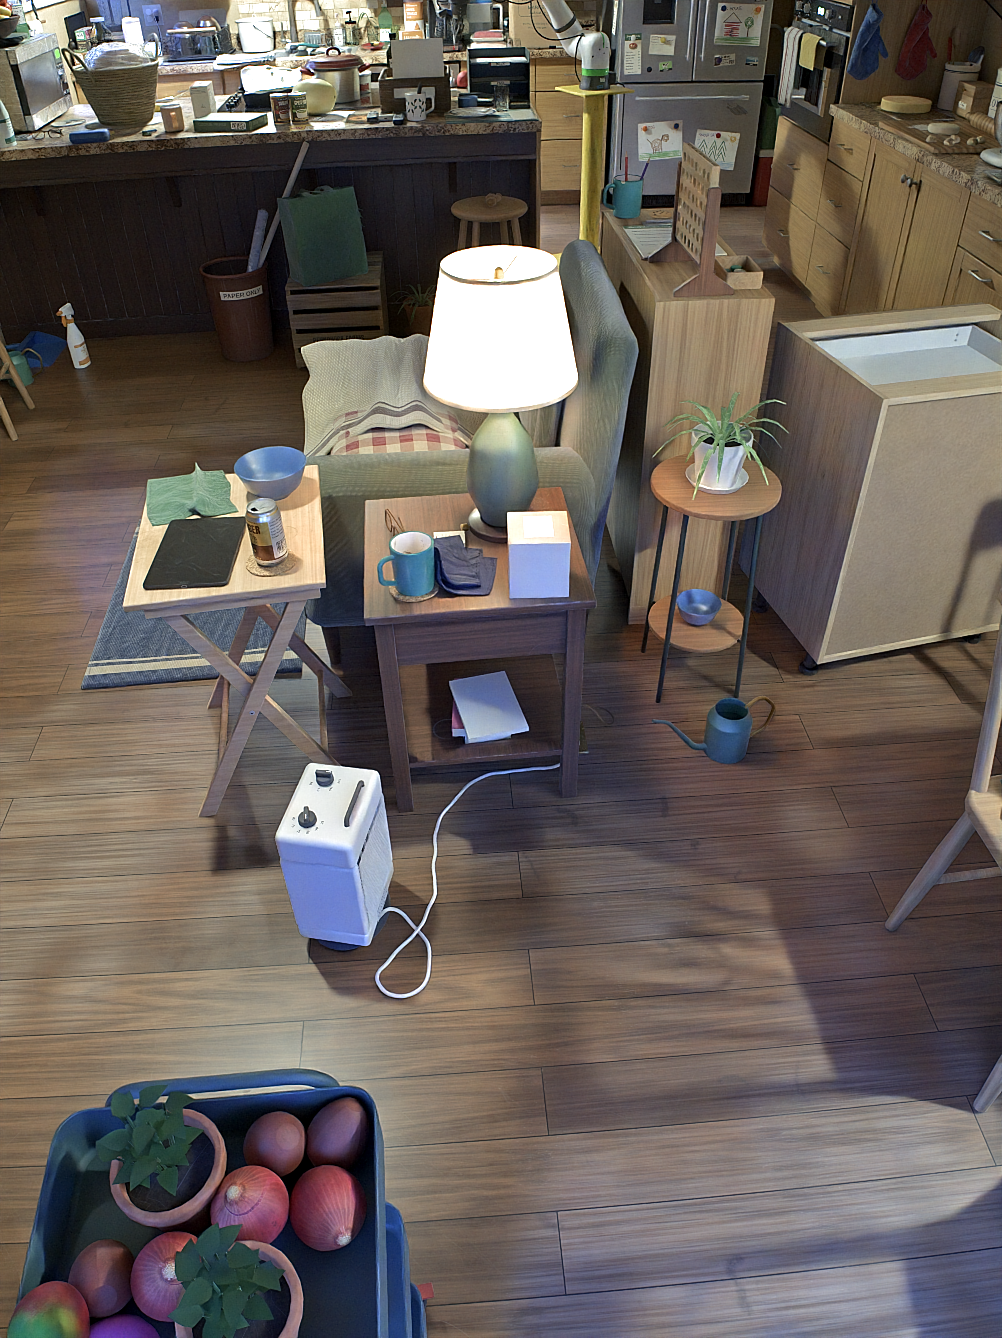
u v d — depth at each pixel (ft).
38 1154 5.277
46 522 10.614
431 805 7.273
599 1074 5.612
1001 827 5.089
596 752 7.673
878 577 7.524
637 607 8.826
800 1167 5.162
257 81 13.840
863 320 7.556
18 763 7.692
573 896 6.604
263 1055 5.739
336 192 12.682
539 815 7.176
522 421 8.000
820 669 8.403
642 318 7.544
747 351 7.281
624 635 8.825
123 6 18.946
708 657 8.559
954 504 7.229
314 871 5.739
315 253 12.832
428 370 5.854
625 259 8.055
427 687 7.539
